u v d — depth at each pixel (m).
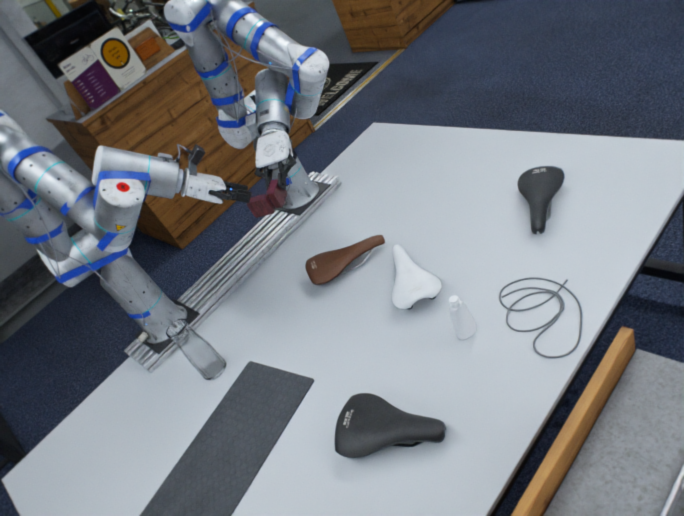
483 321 1.392
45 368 3.391
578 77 3.416
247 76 3.831
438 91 4.015
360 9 4.854
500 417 1.186
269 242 1.974
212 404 1.554
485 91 3.744
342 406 1.372
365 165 2.185
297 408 1.422
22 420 3.096
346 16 5.022
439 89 4.032
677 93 2.924
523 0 4.607
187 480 1.388
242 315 1.796
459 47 4.427
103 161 1.295
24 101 3.610
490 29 4.444
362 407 1.264
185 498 1.350
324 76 1.539
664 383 0.872
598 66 3.417
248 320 1.765
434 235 1.710
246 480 1.319
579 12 4.048
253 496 1.284
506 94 3.607
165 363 1.772
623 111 2.993
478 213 1.704
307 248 1.927
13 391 3.345
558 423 1.885
